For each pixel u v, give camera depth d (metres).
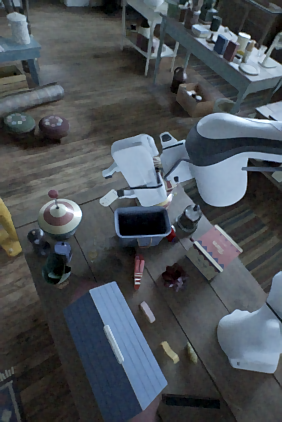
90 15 4.189
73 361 0.689
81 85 2.875
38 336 1.343
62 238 0.895
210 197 0.430
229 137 0.332
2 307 1.396
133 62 3.439
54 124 2.130
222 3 3.712
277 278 0.574
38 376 1.243
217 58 2.133
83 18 4.060
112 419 0.516
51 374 1.256
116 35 3.883
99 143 2.340
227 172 0.369
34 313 1.406
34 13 3.846
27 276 1.518
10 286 1.468
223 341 0.763
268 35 3.405
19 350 1.293
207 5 2.468
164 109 2.873
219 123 0.342
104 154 2.264
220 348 0.773
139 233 0.964
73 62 3.157
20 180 1.934
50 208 0.814
